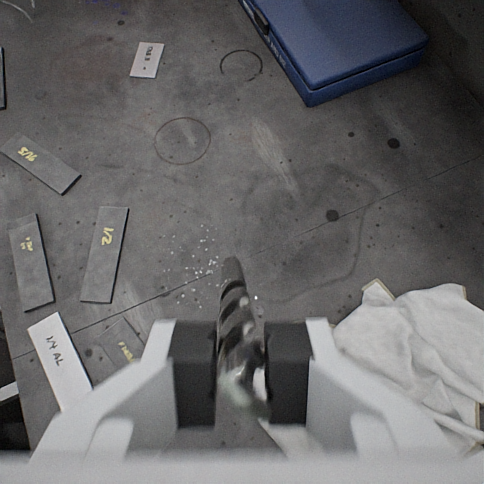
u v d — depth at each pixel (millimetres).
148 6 730
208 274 535
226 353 94
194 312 516
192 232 558
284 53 630
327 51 605
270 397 92
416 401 423
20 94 664
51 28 719
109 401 75
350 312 508
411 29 615
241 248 546
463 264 526
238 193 578
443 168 581
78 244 558
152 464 54
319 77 586
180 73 668
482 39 622
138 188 588
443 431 439
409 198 565
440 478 51
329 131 613
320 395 86
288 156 599
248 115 630
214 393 94
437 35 700
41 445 66
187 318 513
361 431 68
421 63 656
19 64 689
